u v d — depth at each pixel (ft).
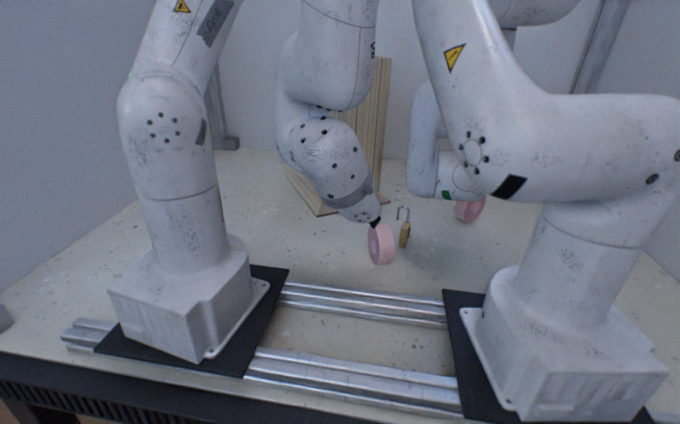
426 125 1.480
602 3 2.482
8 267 1.658
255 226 2.202
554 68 2.769
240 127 3.493
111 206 2.262
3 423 3.415
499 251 2.005
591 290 0.935
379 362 1.328
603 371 0.908
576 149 0.697
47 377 1.258
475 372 1.166
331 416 1.151
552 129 0.694
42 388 1.227
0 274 1.625
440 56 0.895
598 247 0.877
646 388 0.946
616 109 0.730
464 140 0.818
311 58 1.090
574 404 0.980
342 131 1.220
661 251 1.915
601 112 0.720
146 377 1.261
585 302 0.956
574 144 0.695
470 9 0.827
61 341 1.388
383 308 1.470
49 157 1.808
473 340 1.267
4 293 1.624
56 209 1.876
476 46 0.792
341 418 1.146
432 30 0.931
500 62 0.752
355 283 1.733
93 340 1.279
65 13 1.818
